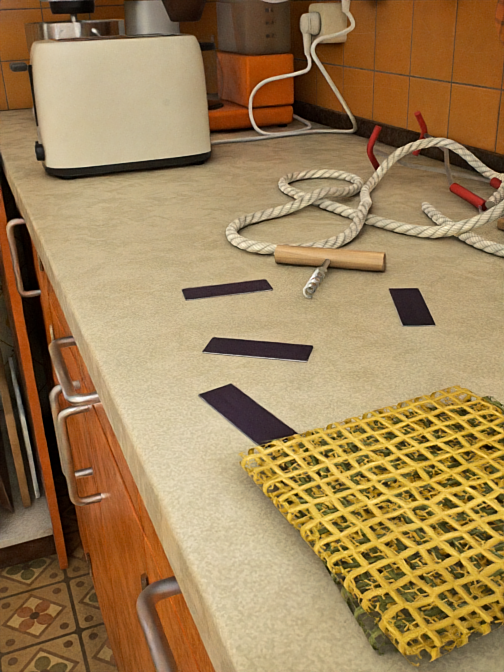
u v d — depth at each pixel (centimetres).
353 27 116.2
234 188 96.7
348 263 66.2
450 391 44.2
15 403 203.4
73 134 102.1
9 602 150.4
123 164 105.8
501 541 32.6
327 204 84.7
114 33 147.1
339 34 114.7
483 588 30.1
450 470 36.2
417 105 112.8
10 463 178.1
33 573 157.8
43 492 167.2
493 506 33.6
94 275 68.1
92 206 90.7
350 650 28.5
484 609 29.1
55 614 147.1
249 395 46.8
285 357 51.0
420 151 111.5
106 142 103.8
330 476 37.4
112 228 81.8
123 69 101.1
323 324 56.4
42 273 114.3
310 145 122.0
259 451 38.2
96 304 61.6
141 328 56.8
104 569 107.3
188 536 34.8
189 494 37.7
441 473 36.0
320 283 64.3
